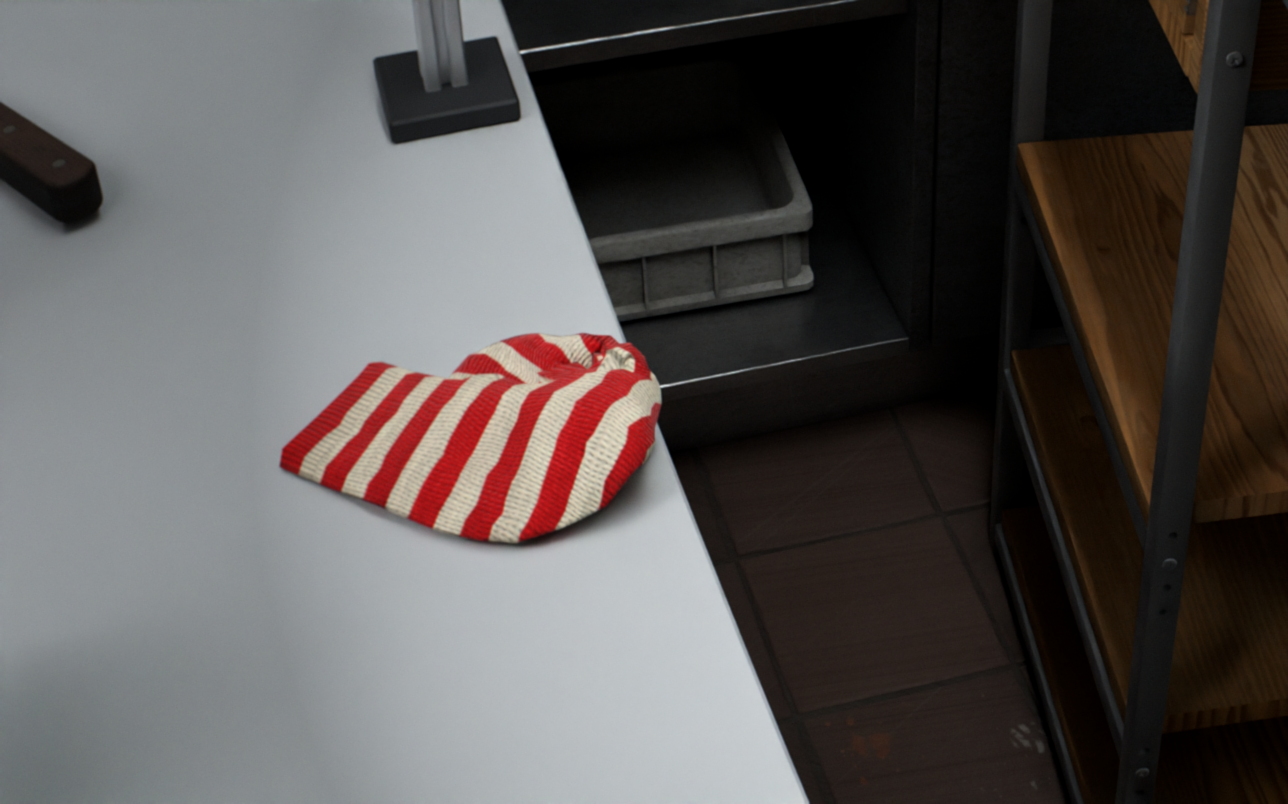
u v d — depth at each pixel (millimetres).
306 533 746
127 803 647
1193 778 1789
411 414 772
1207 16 1187
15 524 733
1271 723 1842
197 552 733
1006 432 1953
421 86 943
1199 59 1211
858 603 1993
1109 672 1632
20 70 953
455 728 687
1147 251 1646
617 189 2175
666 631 729
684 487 2089
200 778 659
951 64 1867
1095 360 1546
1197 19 1206
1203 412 1359
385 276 859
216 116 935
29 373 794
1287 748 1823
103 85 948
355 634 713
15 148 865
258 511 752
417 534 751
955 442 2172
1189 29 1229
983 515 2097
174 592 718
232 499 755
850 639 1958
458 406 768
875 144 2032
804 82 2260
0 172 875
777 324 2051
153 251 858
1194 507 1446
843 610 1984
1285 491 1459
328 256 865
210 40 982
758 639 1947
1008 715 1910
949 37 1848
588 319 849
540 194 909
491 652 714
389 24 1003
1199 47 1208
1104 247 1645
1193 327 1310
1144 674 1513
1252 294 1617
